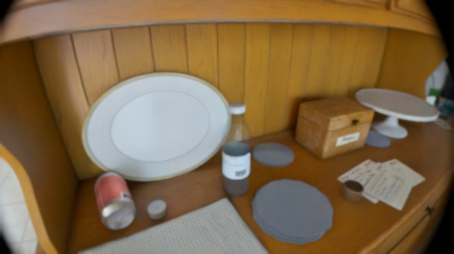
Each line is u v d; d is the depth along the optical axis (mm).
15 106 282
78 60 414
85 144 443
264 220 396
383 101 687
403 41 717
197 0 203
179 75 499
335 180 496
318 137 572
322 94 746
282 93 669
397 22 340
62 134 457
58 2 157
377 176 495
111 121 471
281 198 443
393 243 468
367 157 573
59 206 367
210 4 209
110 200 370
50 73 400
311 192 454
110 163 473
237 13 224
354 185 454
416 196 423
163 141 524
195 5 204
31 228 1264
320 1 259
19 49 311
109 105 457
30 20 153
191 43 495
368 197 438
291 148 631
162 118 515
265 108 668
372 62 797
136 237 370
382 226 367
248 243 354
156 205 425
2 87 249
